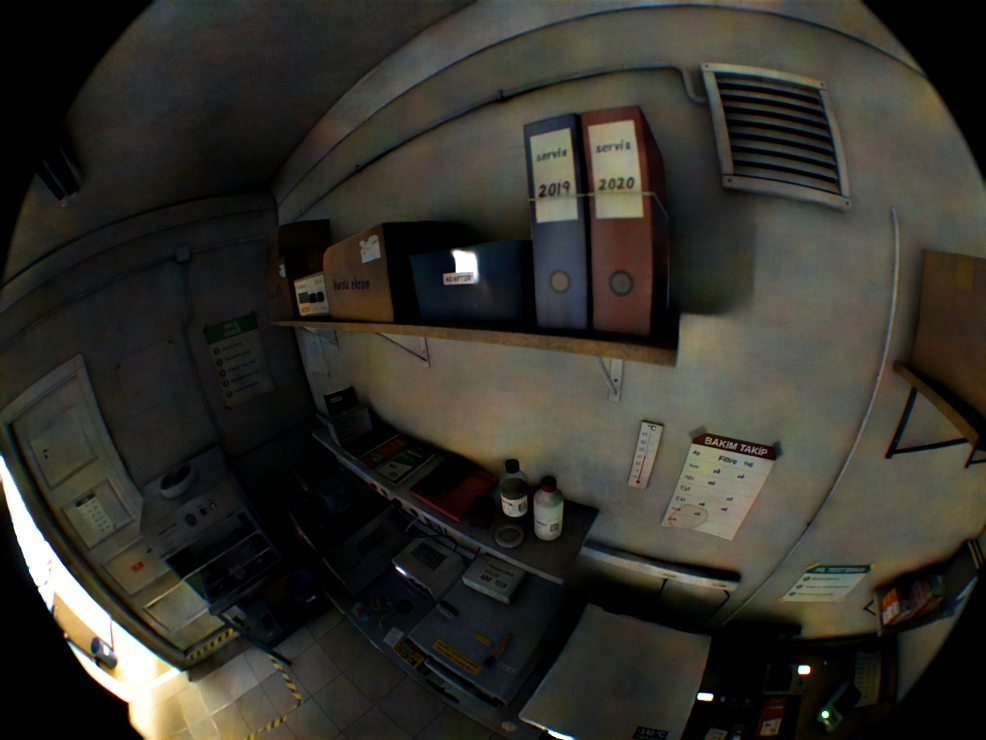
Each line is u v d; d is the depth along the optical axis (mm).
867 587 250
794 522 434
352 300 598
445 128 585
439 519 760
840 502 346
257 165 827
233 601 773
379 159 734
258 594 1231
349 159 807
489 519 739
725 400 484
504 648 579
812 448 385
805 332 351
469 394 865
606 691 432
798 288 337
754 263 375
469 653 578
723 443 509
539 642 606
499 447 877
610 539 771
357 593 987
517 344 384
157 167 353
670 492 616
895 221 141
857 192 187
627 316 324
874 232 191
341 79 506
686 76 276
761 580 513
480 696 503
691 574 616
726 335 448
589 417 674
